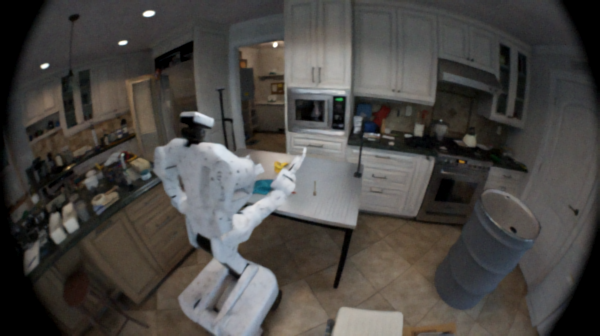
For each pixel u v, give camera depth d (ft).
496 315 1.790
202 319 2.261
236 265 3.016
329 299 3.883
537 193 2.810
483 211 2.617
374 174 6.118
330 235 6.086
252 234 6.087
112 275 2.069
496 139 5.390
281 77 16.919
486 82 3.835
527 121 3.584
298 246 5.657
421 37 4.562
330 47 5.004
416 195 5.846
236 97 9.121
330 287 4.230
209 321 2.247
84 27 1.784
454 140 5.544
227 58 8.175
